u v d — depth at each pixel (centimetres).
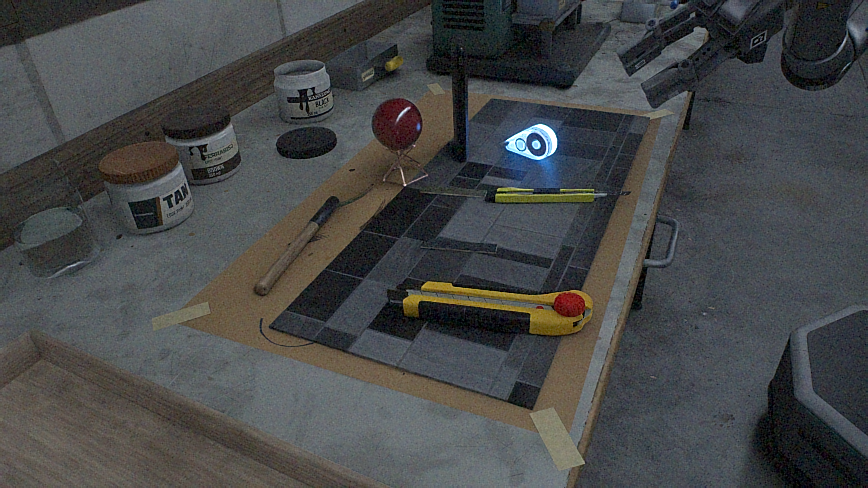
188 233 66.2
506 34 100.4
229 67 91.5
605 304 52.8
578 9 113.4
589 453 140.0
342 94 99.0
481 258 59.0
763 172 243.9
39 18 66.3
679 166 251.6
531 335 49.8
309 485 38.7
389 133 68.1
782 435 125.4
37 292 58.7
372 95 97.8
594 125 83.1
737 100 306.1
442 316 50.9
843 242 201.9
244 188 74.1
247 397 46.2
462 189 69.9
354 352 49.2
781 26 66.6
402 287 53.5
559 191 66.2
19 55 65.3
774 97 307.1
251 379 47.8
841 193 227.6
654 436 142.8
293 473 39.0
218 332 52.5
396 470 40.3
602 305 52.7
